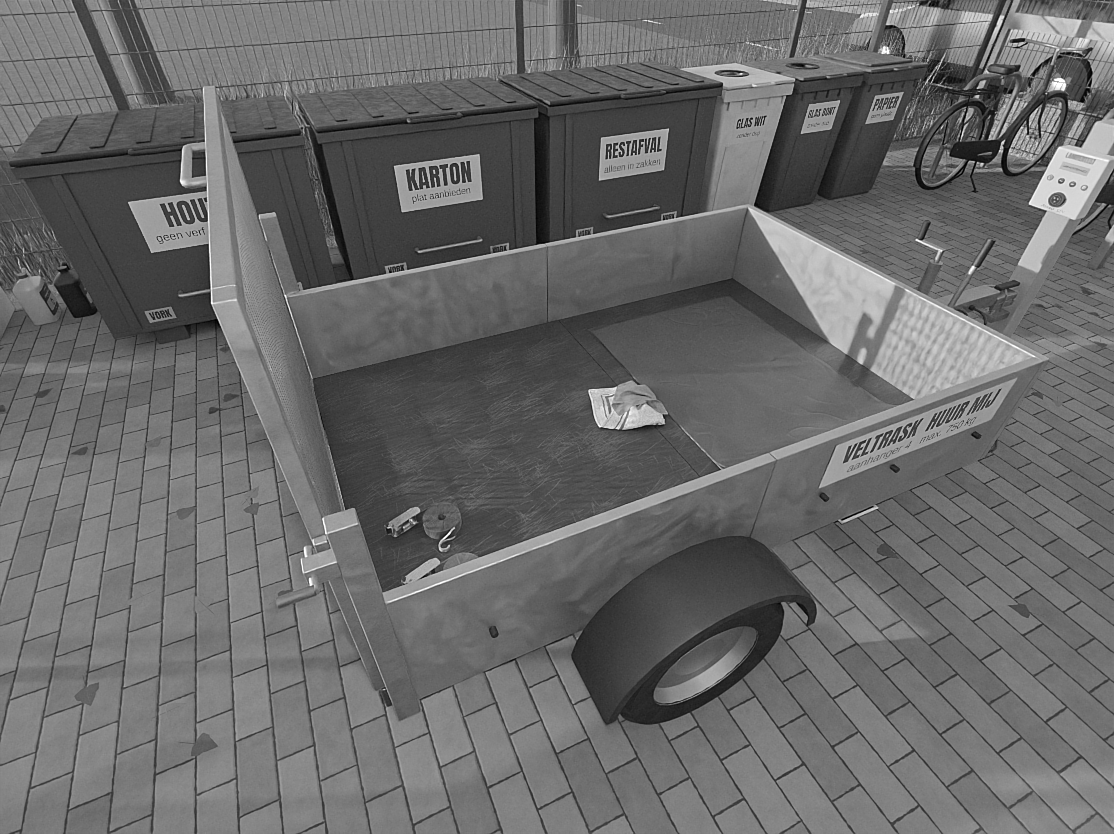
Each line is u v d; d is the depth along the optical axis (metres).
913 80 4.526
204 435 2.745
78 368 3.160
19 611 2.048
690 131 3.901
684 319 2.588
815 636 1.967
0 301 3.492
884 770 1.657
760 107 4.105
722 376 2.268
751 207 2.666
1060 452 2.639
